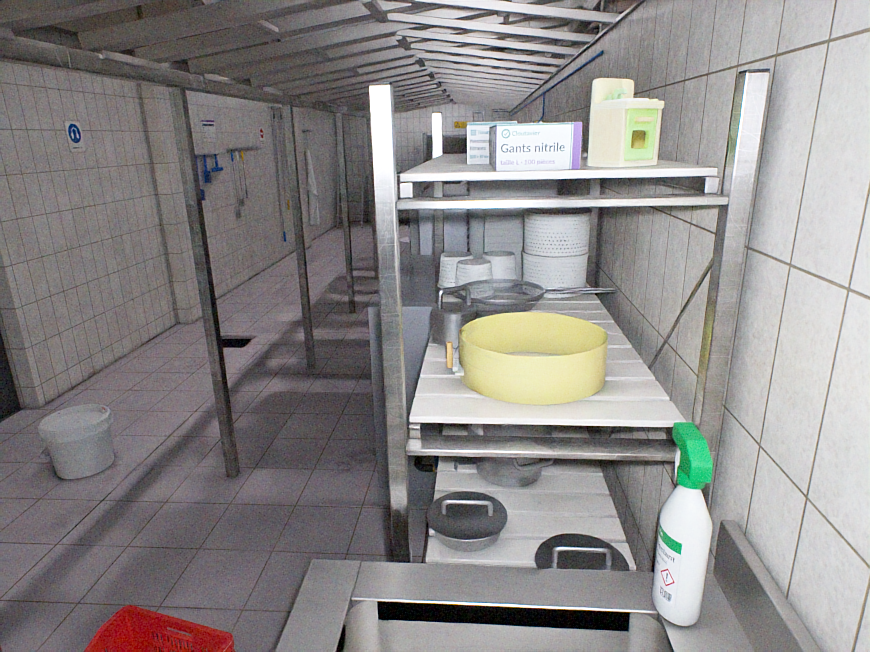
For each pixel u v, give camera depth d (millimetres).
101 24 4051
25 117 3510
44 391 3664
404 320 2199
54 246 3745
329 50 2650
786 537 728
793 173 714
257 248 7114
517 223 2084
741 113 765
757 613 755
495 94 4938
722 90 926
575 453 935
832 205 635
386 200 835
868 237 576
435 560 1296
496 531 1309
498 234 2101
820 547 656
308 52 2436
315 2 1712
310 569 929
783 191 738
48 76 3694
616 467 1635
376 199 836
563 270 1657
